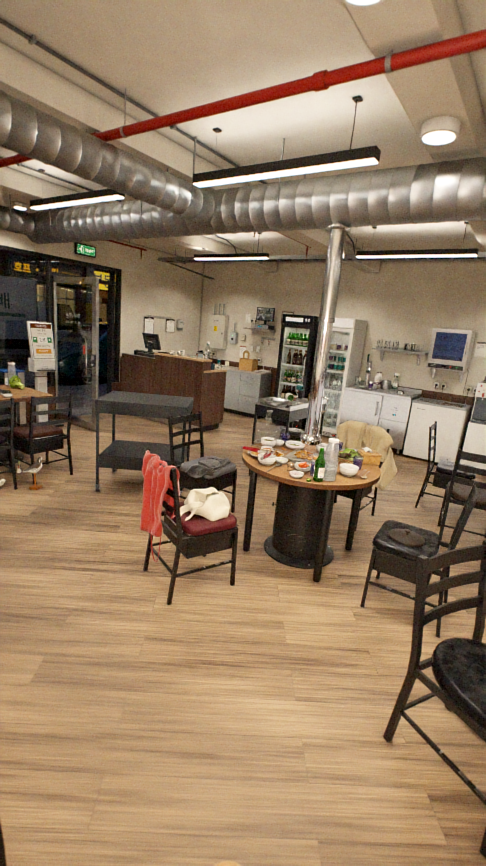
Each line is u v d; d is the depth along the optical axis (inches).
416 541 99.87
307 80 66.86
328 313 110.84
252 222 116.93
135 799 58.20
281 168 94.61
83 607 95.12
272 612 99.36
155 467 95.50
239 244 246.73
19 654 80.64
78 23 70.56
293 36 68.88
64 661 80.00
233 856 52.94
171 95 90.41
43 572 106.40
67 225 159.31
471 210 88.17
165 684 77.01
